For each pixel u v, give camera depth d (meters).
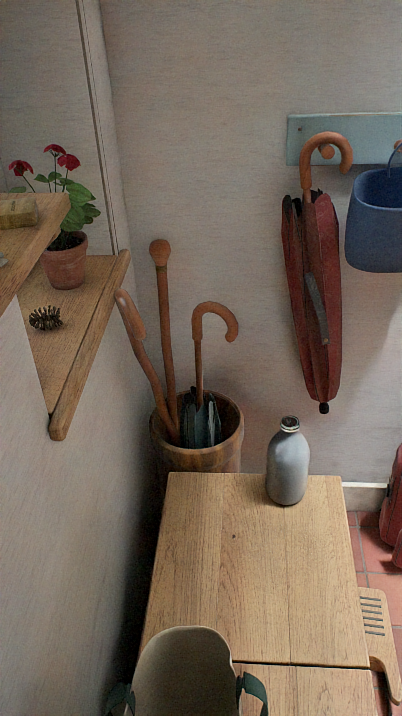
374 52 1.095
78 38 0.997
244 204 1.288
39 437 0.793
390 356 1.501
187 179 1.264
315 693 0.980
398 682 1.354
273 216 1.300
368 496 1.796
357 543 1.748
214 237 1.340
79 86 1.042
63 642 0.900
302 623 1.079
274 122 1.182
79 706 0.987
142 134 1.215
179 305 1.454
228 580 1.156
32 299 1.098
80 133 1.091
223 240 1.342
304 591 1.130
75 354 0.950
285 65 1.119
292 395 1.600
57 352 0.956
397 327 1.448
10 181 1.156
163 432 1.560
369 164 1.199
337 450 1.713
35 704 0.783
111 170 1.191
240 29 1.089
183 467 1.420
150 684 0.852
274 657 1.031
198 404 1.375
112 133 1.197
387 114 1.139
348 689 0.983
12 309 0.701
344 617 1.085
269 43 1.099
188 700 0.909
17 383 0.717
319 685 0.990
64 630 0.905
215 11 1.074
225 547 1.217
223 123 1.190
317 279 1.267
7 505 0.690
